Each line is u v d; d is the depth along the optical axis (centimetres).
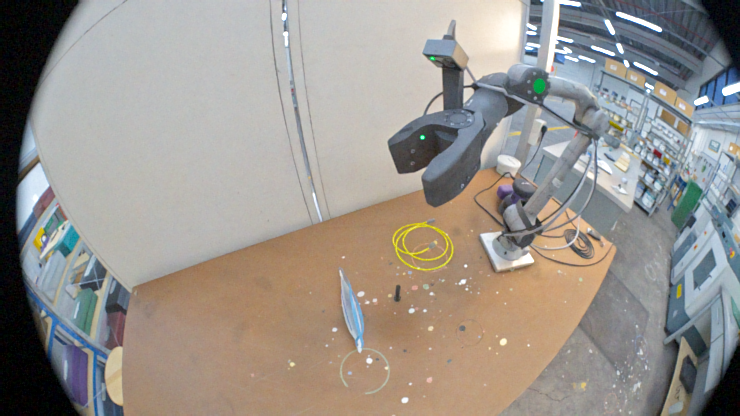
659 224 186.5
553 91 29.6
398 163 30.8
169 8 16.6
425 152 30.7
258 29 33.5
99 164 22.0
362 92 56.8
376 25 45.7
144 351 26.7
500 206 78.6
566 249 61.9
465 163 24.9
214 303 46.1
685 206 150.9
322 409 30.6
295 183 63.7
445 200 27.6
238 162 50.5
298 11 35.1
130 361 21.4
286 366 37.0
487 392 32.7
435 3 46.7
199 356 33.2
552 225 71.6
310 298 51.3
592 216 99.1
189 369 29.5
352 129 62.6
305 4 34.7
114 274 35.8
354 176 73.3
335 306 50.1
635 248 158.3
